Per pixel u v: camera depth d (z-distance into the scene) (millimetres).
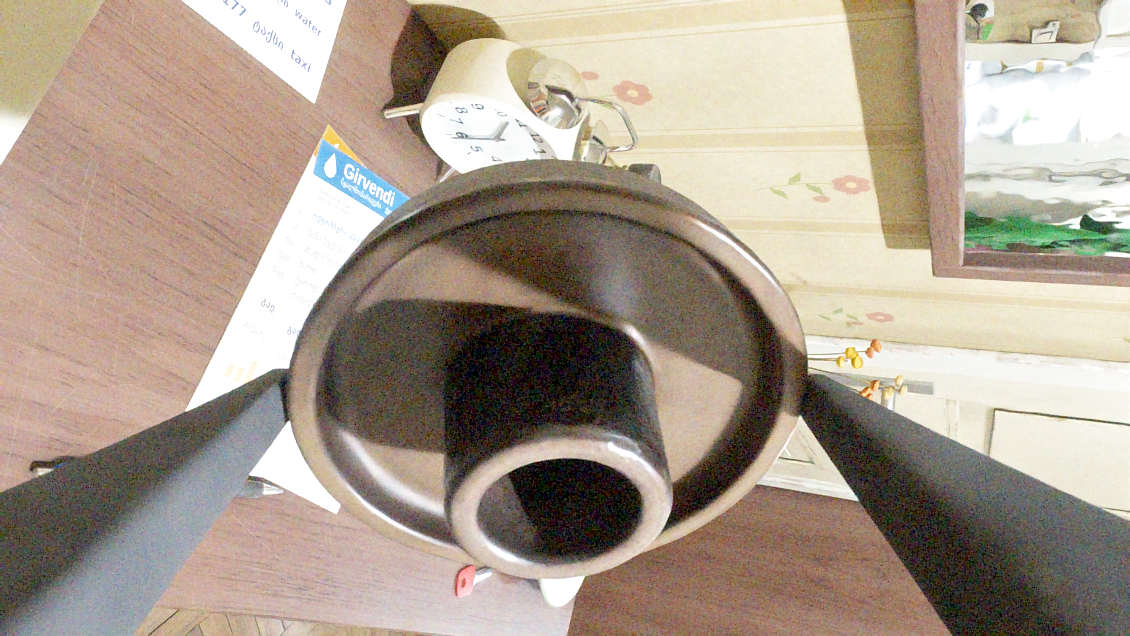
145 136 382
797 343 140
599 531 140
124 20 369
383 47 521
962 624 91
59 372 356
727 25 490
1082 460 1161
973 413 1111
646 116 602
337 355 143
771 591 1785
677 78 550
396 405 152
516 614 732
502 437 122
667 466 131
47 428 353
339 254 498
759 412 156
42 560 82
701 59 526
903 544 107
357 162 506
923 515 101
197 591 428
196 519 109
